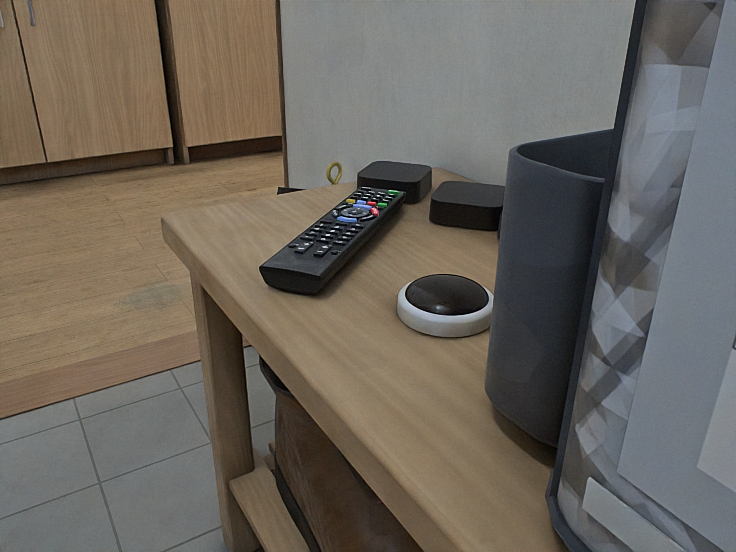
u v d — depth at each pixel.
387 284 0.466
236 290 0.455
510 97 0.639
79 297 1.362
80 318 1.278
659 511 0.198
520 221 0.261
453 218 0.570
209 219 0.589
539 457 0.298
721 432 0.173
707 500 0.182
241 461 0.695
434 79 0.738
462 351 0.382
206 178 2.179
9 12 1.885
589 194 0.230
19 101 1.983
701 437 0.179
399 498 0.289
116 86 2.117
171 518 0.806
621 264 0.192
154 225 1.762
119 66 2.099
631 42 0.180
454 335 0.395
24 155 2.046
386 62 0.814
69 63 2.018
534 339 0.270
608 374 0.205
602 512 0.219
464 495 0.275
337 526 0.535
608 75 0.536
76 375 1.089
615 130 0.191
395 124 0.828
